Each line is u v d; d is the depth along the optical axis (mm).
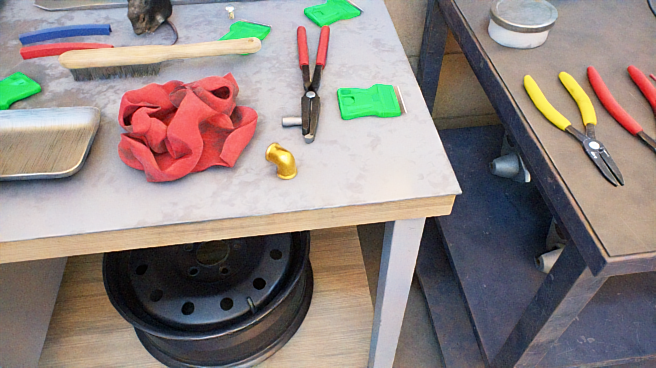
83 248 510
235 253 1059
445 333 1170
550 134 568
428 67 1048
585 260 488
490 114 1290
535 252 992
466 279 953
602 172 521
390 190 514
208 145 562
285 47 702
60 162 538
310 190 516
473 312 906
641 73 622
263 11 773
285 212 499
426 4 1023
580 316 897
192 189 520
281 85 641
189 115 513
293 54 689
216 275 1022
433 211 537
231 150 533
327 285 1164
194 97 536
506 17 674
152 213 499
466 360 1125
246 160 548
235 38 704
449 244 1009
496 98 656
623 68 653
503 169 1084
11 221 495
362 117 595
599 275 474
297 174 532
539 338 663
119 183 528
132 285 993
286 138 572
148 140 525
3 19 770
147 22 711
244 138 546
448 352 1139
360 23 743
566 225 516
